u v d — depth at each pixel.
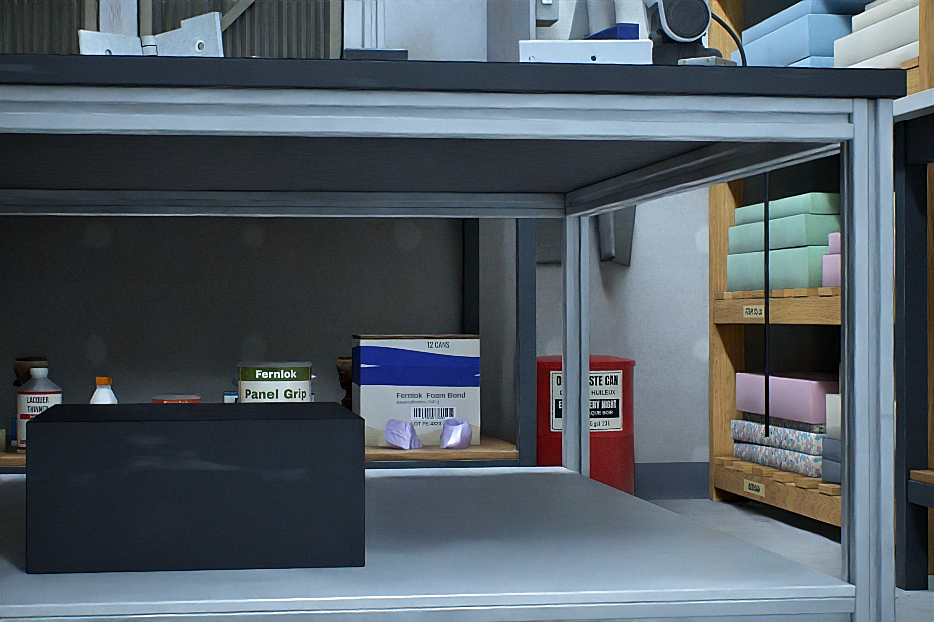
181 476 1.953
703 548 2.133
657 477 5.088
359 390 4.362
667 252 5.098
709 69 1.810
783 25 4.629
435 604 1.779
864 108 1.843
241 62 1.745
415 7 4.718
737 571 1.940
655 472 5.088
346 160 2.573
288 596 1.773
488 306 5.023
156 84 1.734
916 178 3.395
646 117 1.820
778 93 1.820
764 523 4.495
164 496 1.950
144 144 2.328
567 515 2.490
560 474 3.137
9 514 2.519
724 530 4.350
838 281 4.191
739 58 4.928
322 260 4.956
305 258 4.949
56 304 4.850
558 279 5.052
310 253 4.951
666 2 2.351
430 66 1.771
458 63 1.774
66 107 1.741
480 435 4.721
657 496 5.087
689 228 5.108
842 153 1.873
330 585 1.845
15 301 4.835
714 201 5.039
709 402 5.068
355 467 1.979
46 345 4.846
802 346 5.155
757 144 2.177
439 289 5.003
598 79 1.794
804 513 4.311
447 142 2.311
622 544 2.172
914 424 3.392
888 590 1.844
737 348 5.047
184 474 1.953
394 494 2.790
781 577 1.894
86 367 4.861
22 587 1.836
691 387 5.107
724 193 5.043
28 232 4.840
